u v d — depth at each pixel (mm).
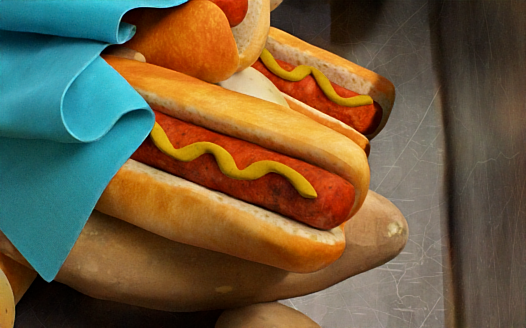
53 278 424
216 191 395
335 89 533
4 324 391
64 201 411
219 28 447
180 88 406
